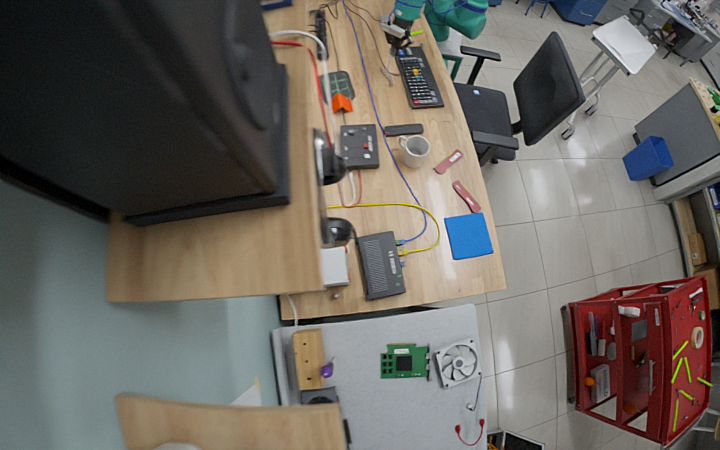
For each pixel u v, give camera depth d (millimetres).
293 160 254
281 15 310
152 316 312
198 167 163
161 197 194
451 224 935
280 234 238
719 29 1704
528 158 1827
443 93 1078
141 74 83
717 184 1193
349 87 1080
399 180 981
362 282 898
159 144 131
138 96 93
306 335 693
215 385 432
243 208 237
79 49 59
